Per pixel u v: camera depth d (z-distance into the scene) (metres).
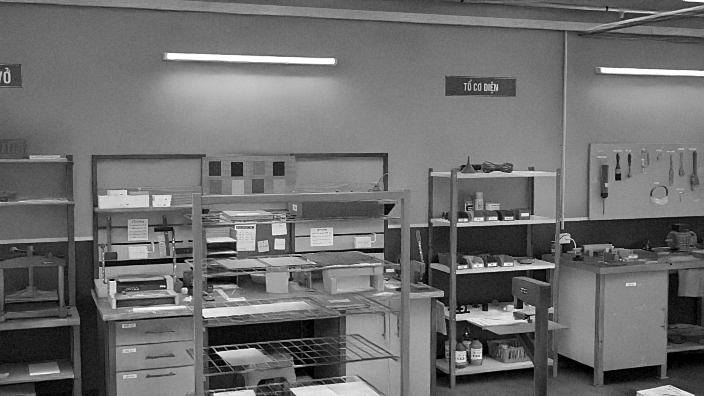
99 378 5.681
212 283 5.841
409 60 6.418
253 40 5.995
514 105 6.757
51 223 5.607
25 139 5.271
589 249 6.782
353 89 6.278
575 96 6.949
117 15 5.666
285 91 6.099
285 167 6.074
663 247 7.333
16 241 5.538
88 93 5.634
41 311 5.231
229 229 5.958
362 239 6.290
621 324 6.332
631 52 7.112
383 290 5.608
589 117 7.009
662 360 6.487
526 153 6.824
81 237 5.678
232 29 5.938
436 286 6.621
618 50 7.065
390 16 6.299
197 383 3.325
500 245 6.796
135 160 5.767
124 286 5.208
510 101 6.742
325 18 6.168
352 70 6.265
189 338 5.089
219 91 5.935
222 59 5.871
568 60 6.904
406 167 6.467
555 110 6.892
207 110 5.914
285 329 6.216
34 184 5.554
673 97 7.292
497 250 6.789
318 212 3.601
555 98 6.884
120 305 5.034
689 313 7.505
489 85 6.664
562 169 6.934
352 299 3.754
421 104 6.476
